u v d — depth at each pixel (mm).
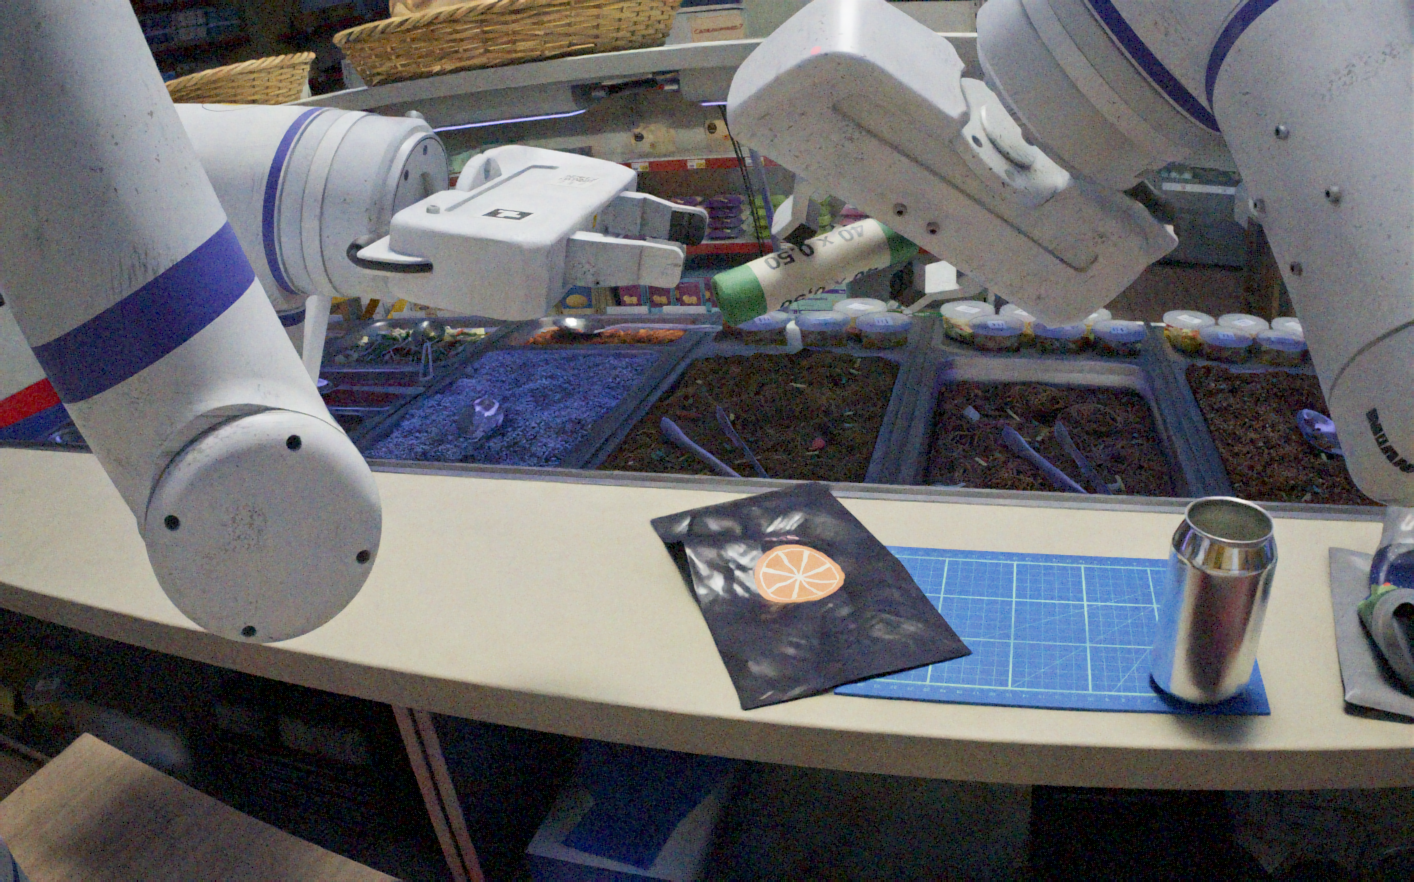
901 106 349
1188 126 306
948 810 837
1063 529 738
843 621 650
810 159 393
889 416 1176
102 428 325
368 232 432
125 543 847
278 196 427
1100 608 631
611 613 690
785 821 851
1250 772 494
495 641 667
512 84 898
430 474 933
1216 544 484
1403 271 192
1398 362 194
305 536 363
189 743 939
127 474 338
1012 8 322
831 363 1295
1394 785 469
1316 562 648
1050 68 313
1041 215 401
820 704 579
